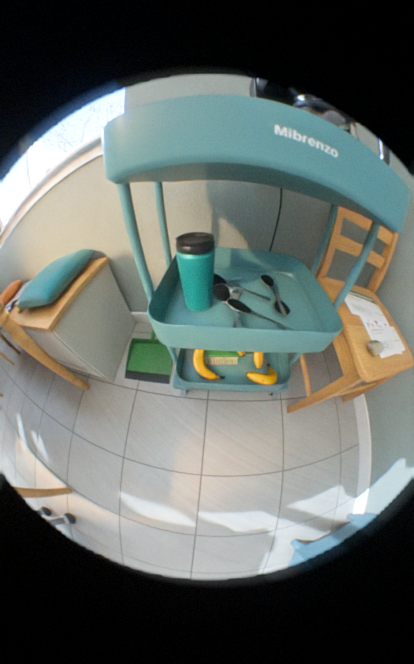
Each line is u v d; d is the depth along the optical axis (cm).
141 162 6.9
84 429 46.4
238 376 55.3
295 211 36.7
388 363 20.2
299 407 46.5
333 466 33.3
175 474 39.9
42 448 30.1
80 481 27.4
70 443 39.4
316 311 34.8
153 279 65.2
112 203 36.5
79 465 33.3
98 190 30.8
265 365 57.7
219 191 35.6
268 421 53.7
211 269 28.5
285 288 42.7
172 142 5.7
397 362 19.6
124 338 75.5
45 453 29.0
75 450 37.9
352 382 24.0
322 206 32.0
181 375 55.6
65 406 51.4
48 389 55.0
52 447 33.7
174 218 43.7
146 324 88.0
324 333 22.9
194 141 5.7
